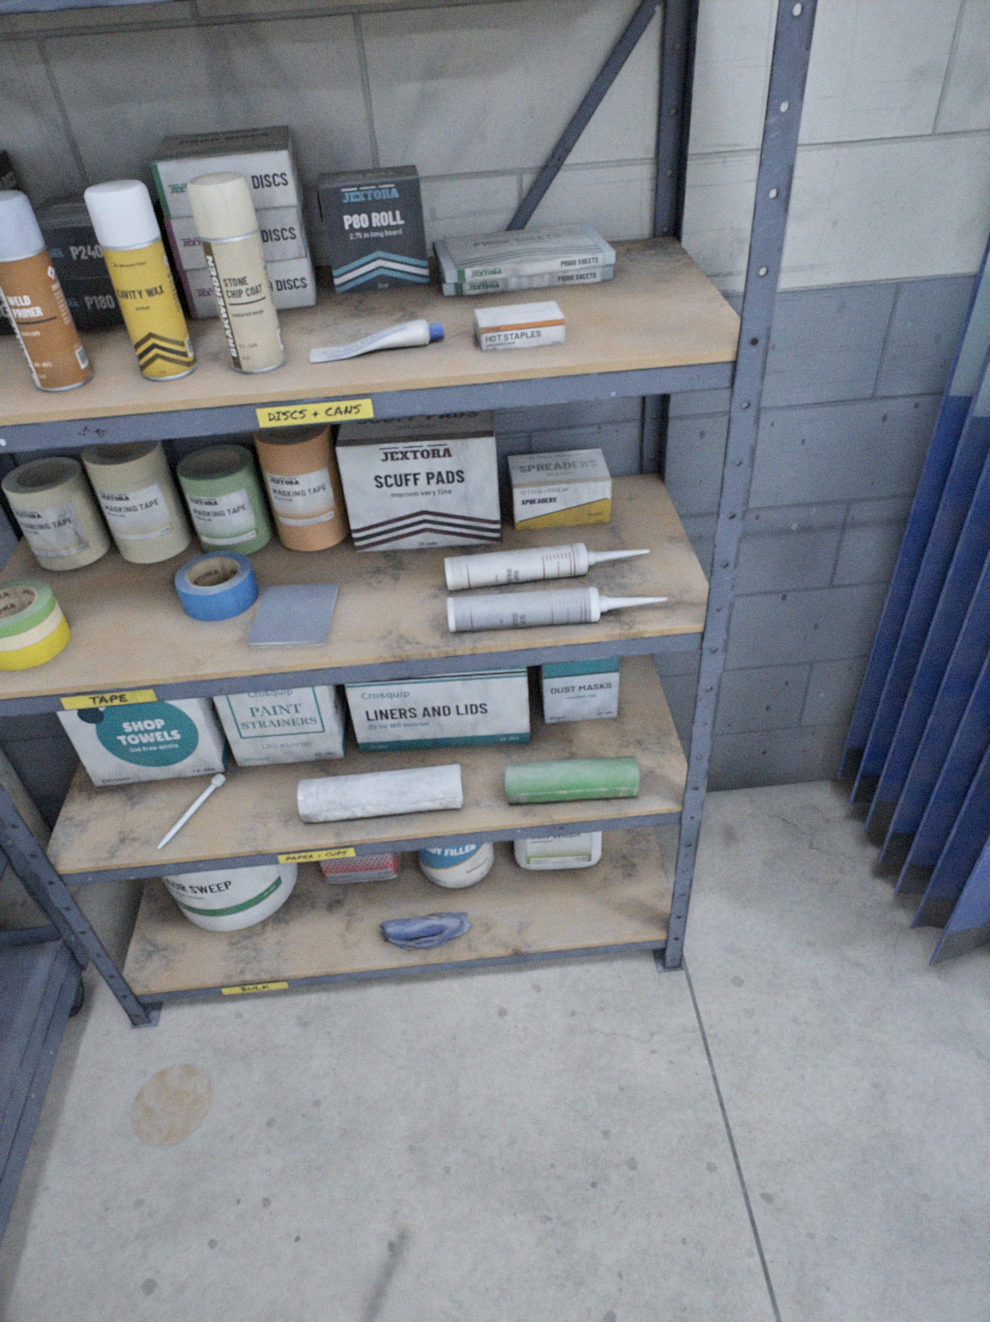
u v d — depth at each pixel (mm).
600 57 1210
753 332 1002
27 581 1323
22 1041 1626
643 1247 1500
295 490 1405
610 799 1563
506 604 1269
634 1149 1616
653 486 1578
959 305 1475
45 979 1718
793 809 2177
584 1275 1474
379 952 1811
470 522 1442
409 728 1643
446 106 1232
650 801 1555
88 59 1165
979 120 1298
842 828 2126
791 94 854
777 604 1856
